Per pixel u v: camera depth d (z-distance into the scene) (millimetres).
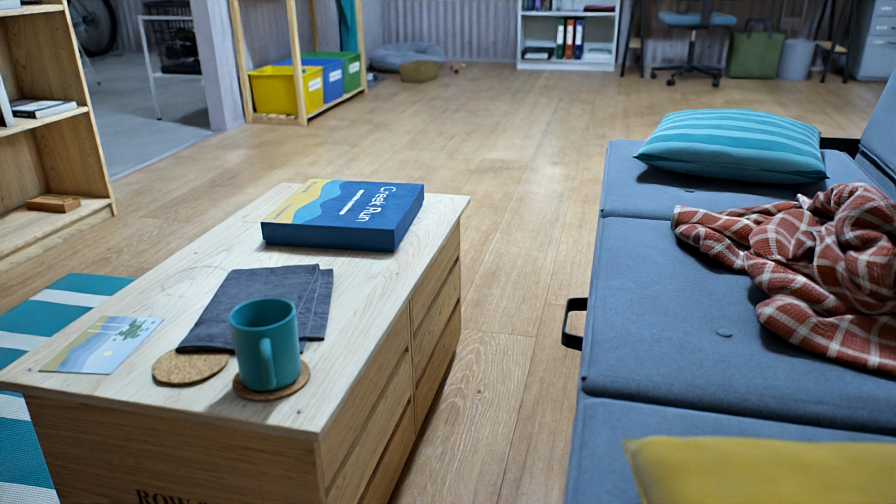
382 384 1064
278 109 3868
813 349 859
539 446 1335
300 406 821
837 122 3745
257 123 3874
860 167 1630
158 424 872
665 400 813
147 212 2572
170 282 1136
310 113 3891
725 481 517
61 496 989
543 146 3364
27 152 2444
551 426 1390
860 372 832
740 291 1023
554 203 2608
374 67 5493
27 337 1731
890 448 545
